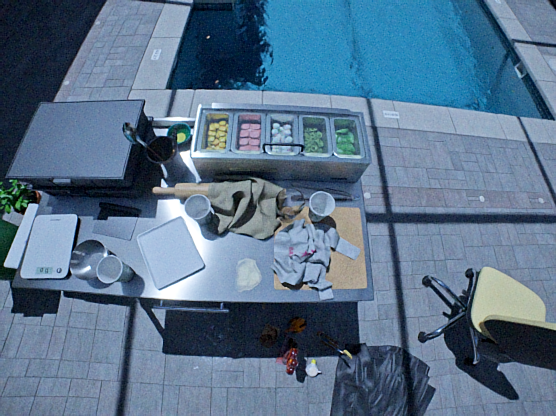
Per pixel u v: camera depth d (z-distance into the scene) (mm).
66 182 737
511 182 2159
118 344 1487
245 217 913
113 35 2550
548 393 1520
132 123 832
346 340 1597
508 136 2374
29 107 2126
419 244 1876
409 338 1616
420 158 2173
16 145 1967
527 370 1566
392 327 1641
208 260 856
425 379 1493
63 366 1408
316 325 1624
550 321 1701
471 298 1334
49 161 759
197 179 964
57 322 1498
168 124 1034
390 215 1951
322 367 1526
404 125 2300
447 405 1464
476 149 2268
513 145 2334
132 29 2599
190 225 896
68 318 1514
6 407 1311
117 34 2559
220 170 914
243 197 883
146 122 930
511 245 1923
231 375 1476
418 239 1890
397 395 1450
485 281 1330
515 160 2262
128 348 1487
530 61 2918
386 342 1602
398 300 1712
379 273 1777
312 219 909
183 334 1547
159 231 872
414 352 1583
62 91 2217
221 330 1575
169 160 834
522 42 3072
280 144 819
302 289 838
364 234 926
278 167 896
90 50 2449
